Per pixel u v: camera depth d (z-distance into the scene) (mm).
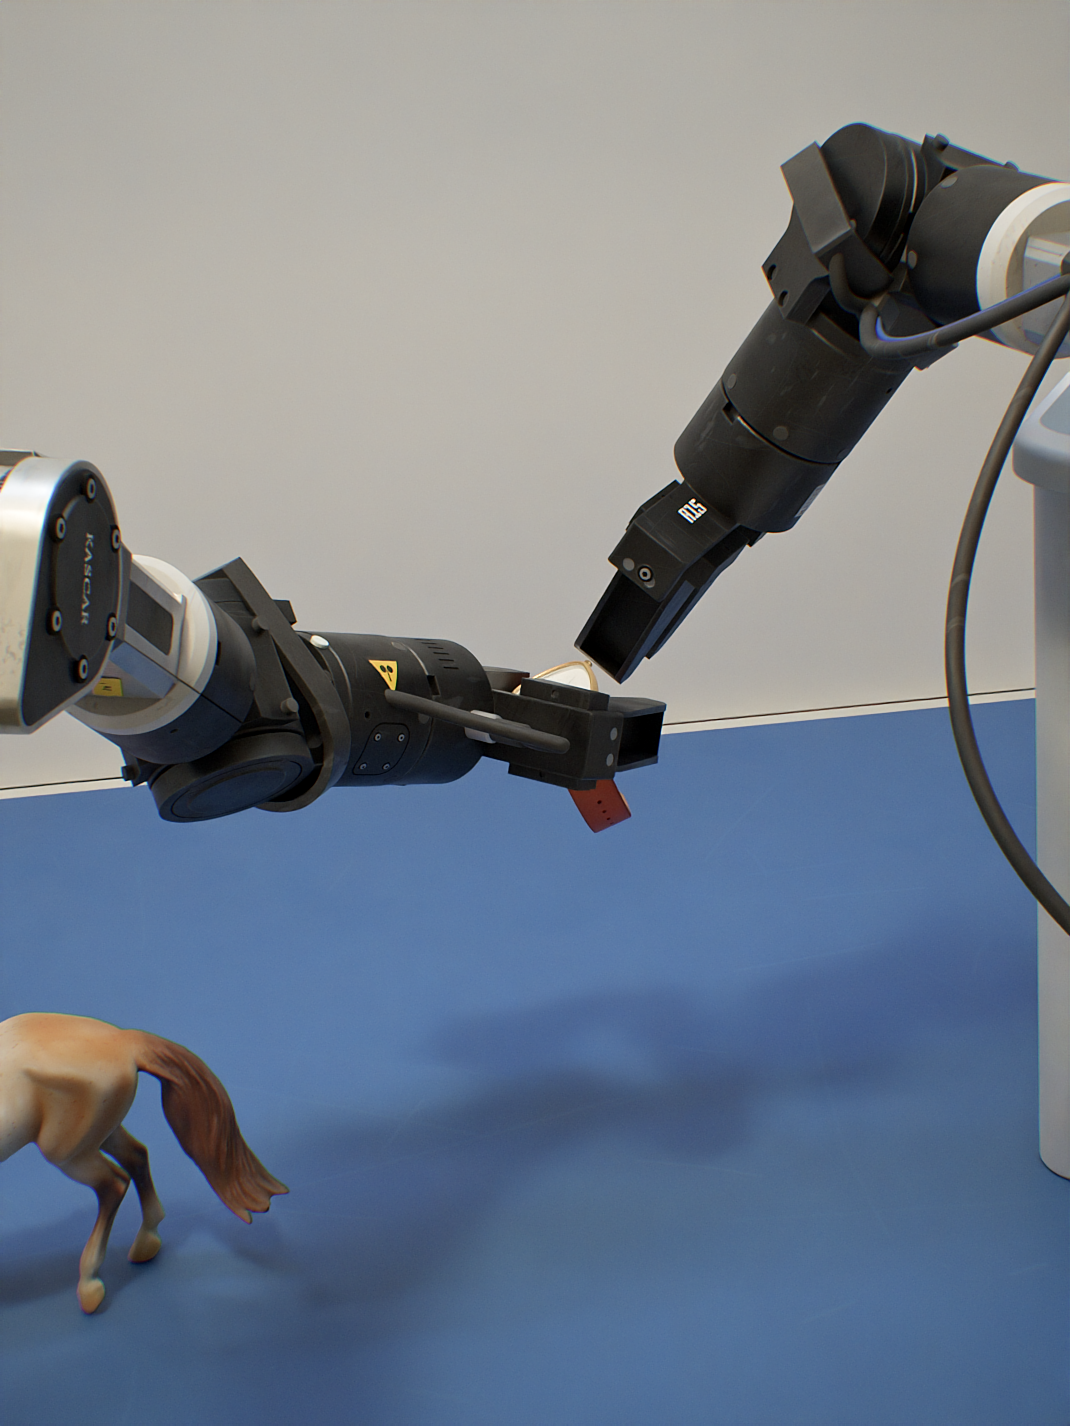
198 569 1569
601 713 1012
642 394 1577
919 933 1383
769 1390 1030
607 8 1491
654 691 1649
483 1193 1166
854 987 1331
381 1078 1262
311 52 1471
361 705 974
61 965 1380
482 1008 1323
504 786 1575
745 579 1632
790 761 1596
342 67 1477
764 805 1538
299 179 1496
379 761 993
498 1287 1100
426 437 1564
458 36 1482
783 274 982
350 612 1595
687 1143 1199
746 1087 1243
